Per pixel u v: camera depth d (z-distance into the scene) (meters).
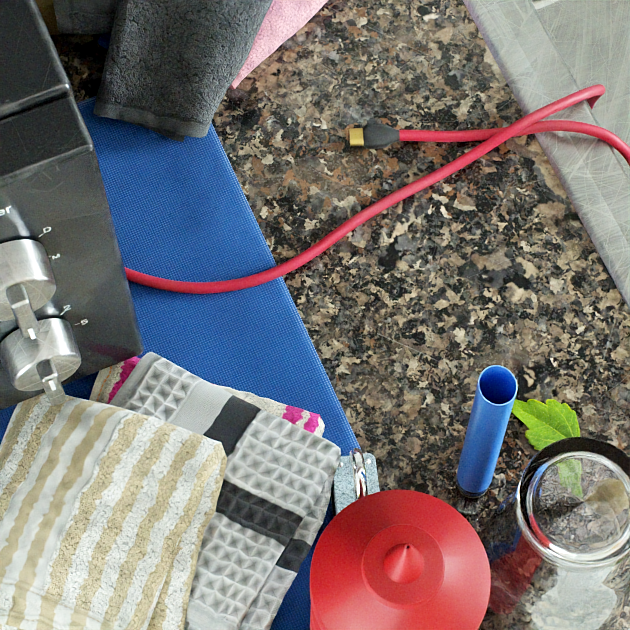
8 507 0.955
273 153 1.065
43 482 0.952
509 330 1.021
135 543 0.924
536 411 0.999
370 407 1.002
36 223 0.808
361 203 1.052
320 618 0.766
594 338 1.019
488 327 1.021
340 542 0.770
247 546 0.935
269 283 1.028
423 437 0.995
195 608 0.930
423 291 1.030
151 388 0.977
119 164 1.060
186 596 0.928
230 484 0.955
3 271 0.803
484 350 1.016
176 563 0.929
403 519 0.768
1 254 0.806
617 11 1.304
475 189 1.056
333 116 1.075
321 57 1.092
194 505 0.931
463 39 1.097
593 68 1.285
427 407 1.002
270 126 1.073
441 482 0.985
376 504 0.779
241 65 1.050
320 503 0.951
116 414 0.961
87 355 0.961
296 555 0.938
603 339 1.019
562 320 1.023
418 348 1.016
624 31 1.298
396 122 1.074
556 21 1.301
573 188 1.053
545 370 1.011
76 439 0.956
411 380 1.008
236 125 1.073
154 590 0.914
